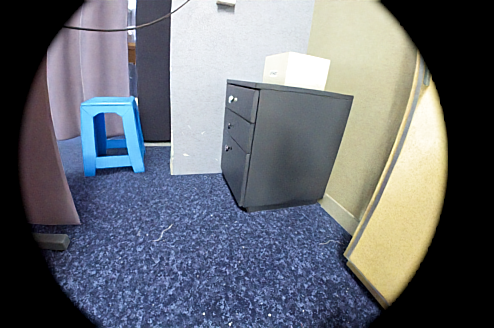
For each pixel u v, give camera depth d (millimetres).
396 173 432
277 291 530
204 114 1020
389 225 446
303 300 505
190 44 863
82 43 1145
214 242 686
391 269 425
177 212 817
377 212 482
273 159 766
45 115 475
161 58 1261
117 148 1399
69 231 631
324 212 911
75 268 504
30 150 494
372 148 687
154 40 1202
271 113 679
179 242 669
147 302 461
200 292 509
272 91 646
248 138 700
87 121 912
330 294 523
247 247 679
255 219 824
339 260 645
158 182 1024
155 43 1212
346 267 617
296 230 781
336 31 808
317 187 909
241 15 865
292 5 902
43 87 444
